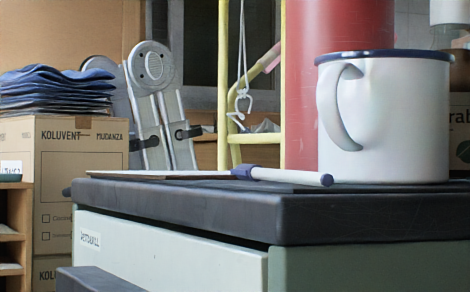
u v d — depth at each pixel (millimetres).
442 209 439
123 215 823
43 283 2236
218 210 470
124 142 2366
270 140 2217
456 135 577
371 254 420
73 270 693
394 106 488
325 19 575
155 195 574
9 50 3681
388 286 424
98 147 2326
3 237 2055
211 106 4065
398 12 4524
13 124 2385
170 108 2452
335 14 573
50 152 2251
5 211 2361
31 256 2078
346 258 414
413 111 489
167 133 2437
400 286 427
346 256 414
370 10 576
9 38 3682
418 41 4575
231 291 451
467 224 445
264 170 522
